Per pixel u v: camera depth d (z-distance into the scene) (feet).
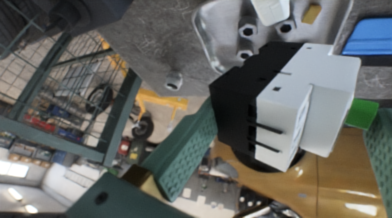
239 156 5.845
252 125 0.290
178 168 0.259
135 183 0.210
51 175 24.816
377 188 3.136
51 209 17.911
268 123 0.262
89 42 5.236
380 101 4.502
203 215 14.445
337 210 3.325
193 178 16.411
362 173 3.377
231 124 0.330
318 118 0.266
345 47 0.559
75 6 0.440
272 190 4.075
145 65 1.008
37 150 24.896
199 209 14.821
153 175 0.228
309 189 3.709
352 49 0.555
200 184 15.885
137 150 18.223
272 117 0.250
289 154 0.263
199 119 0.321
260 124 0.274
